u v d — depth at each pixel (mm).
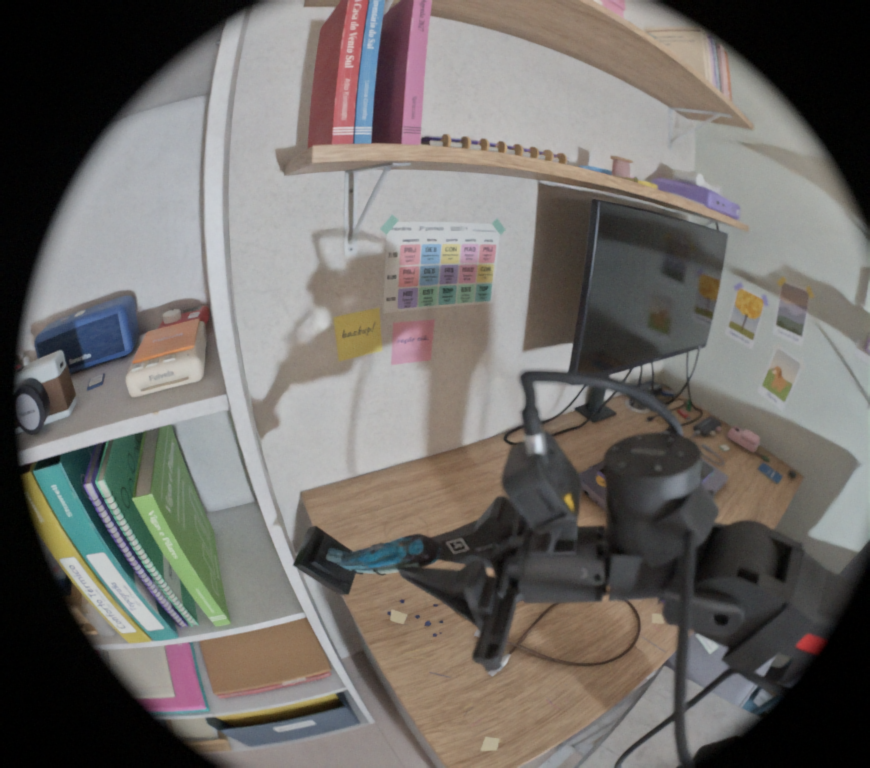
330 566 337
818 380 705
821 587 142
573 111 624
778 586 152
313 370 627
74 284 329
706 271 788
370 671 1022
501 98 551
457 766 304
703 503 197
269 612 457
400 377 719
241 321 528
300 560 326
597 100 633
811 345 709
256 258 499
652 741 354
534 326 826
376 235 578
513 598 247
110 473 292
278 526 384
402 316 667
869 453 562
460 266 676
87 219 303
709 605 176
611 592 231
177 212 387
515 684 413
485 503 720
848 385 617
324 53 312
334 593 892
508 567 245
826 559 676
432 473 786
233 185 430
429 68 470
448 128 542
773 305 792
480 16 408
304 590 445
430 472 789
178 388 306
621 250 608
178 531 357
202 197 398
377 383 700
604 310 650
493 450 861
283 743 678
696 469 198
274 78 372
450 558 318
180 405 283
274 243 504
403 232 596
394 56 310
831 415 677
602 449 876
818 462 724
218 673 575
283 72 373
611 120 673
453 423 833
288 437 654
